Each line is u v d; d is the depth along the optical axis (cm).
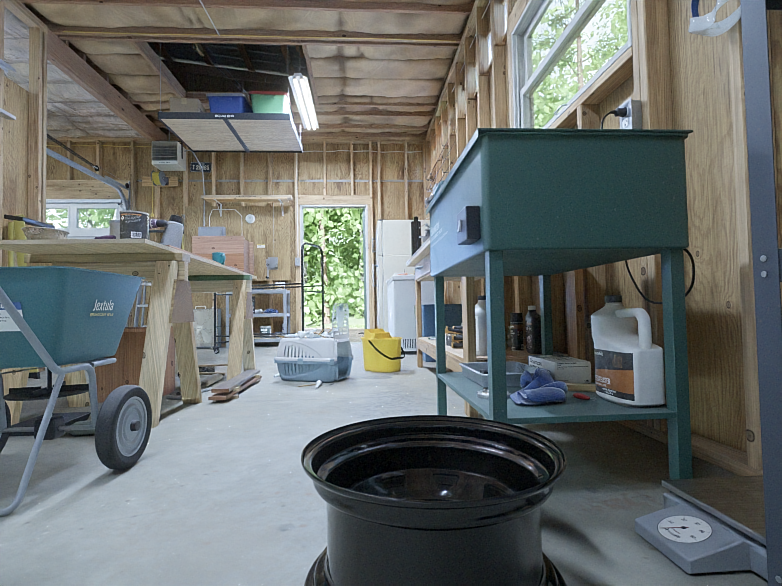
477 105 397.1
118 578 76.2
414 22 396.2
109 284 134.6
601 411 102.7
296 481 118.6
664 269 103.9
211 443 155.1
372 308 638.6
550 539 86.3
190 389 223.0
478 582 56.8
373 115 577.7
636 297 172.1
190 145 500.5
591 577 73.9
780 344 58.0
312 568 75.8
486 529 57.4
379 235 561.5
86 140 622.2
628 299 177.3
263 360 427.9
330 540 67.1
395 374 315.7
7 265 350.5
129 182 619.1
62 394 127.2
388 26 402.4
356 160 653.6
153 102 531.7
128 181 616.9
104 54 441.3
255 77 640.0
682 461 100.4
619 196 100.2
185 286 207.6
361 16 389.5
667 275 102.9
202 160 638.5
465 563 56.5
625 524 91.6
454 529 54.6
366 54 445.2
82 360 129.1
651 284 149.8
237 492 112.0
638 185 100.6
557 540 85.8
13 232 337.5
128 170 631.0
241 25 396.4
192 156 637.8
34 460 106.8
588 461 129.6
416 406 208.7
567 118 210.2
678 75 147.5
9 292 113.3
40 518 99.6
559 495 106.4
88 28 398.1
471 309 185.3
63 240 171.8
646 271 152.3
